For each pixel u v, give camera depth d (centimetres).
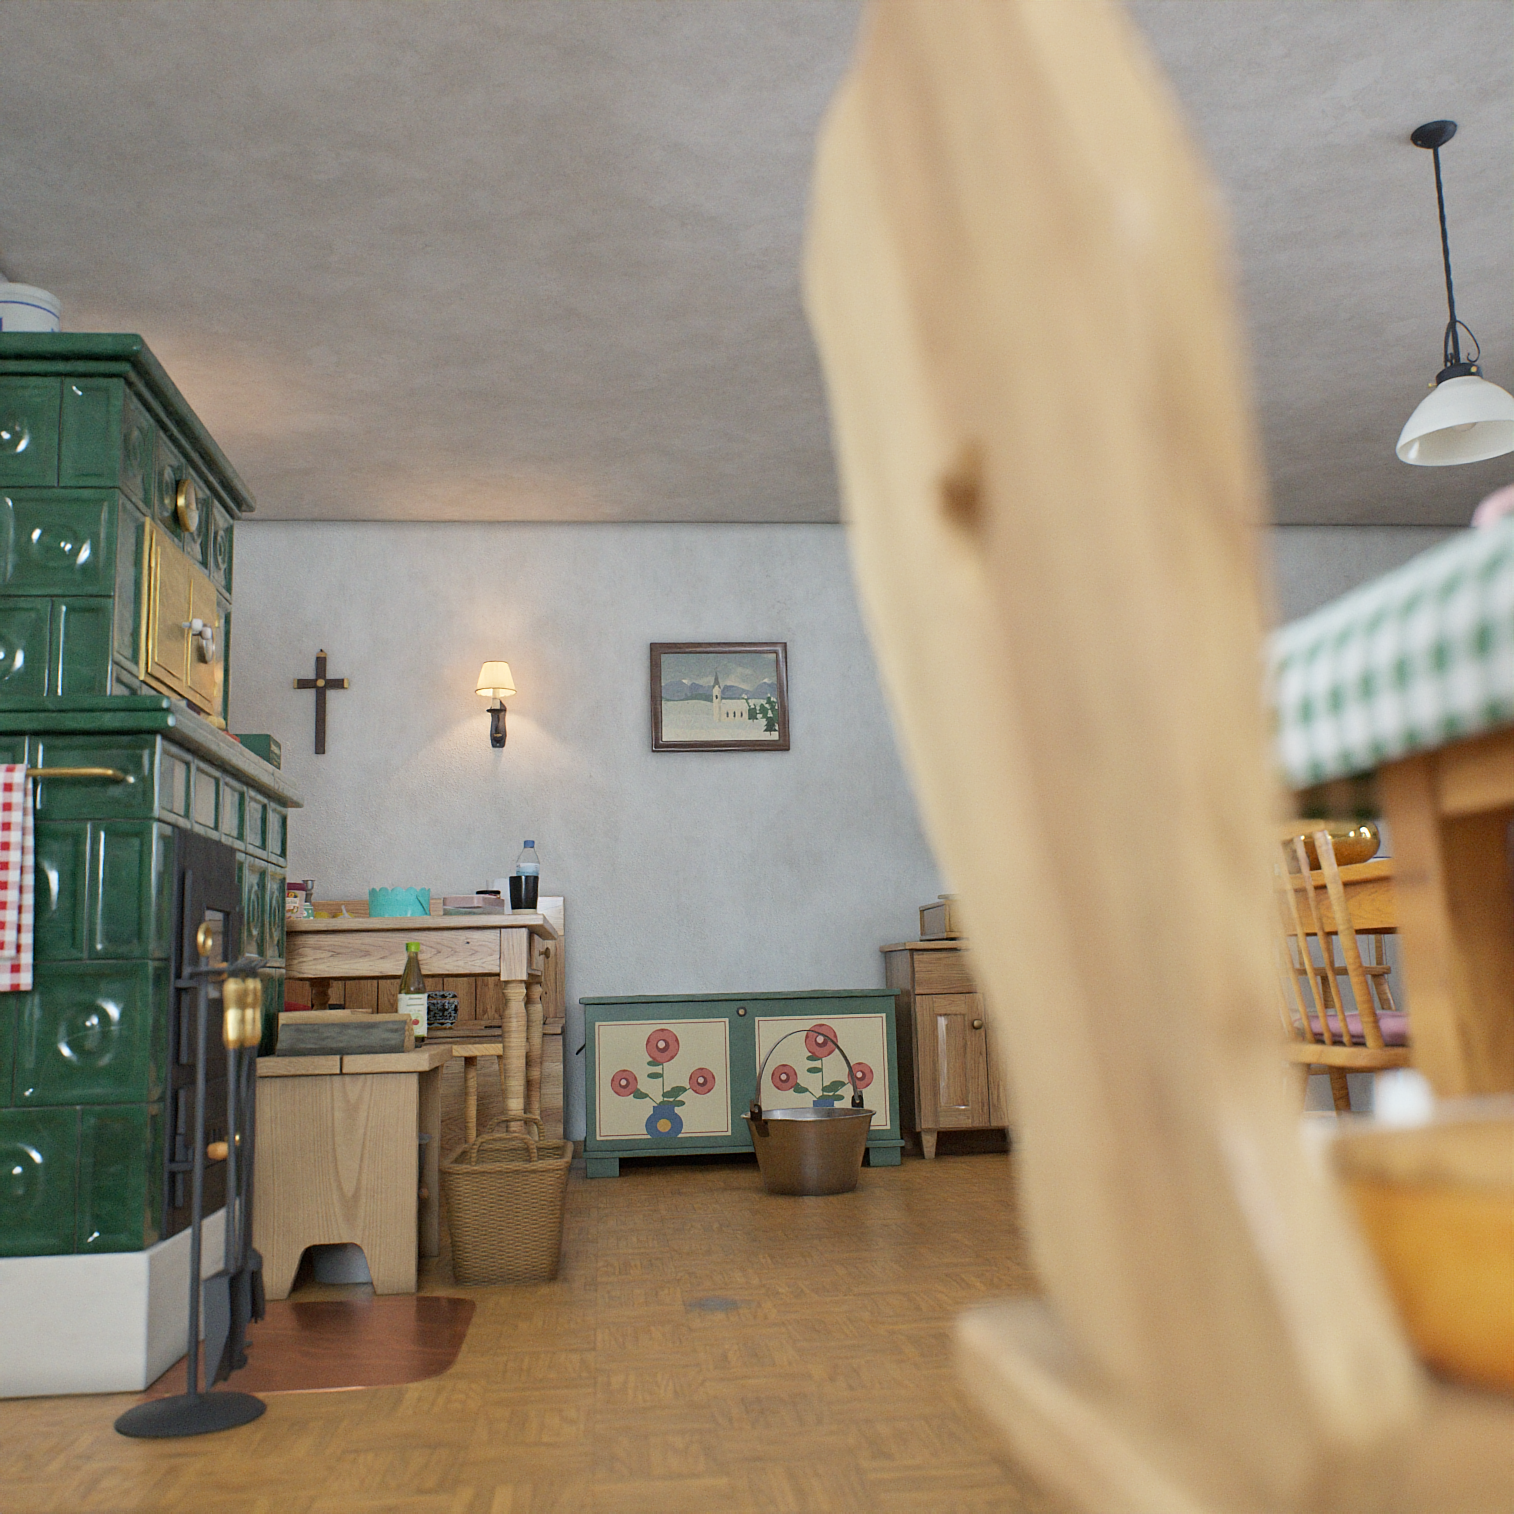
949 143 40.6
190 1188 245.8
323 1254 304.3
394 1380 225.3
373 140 300.6
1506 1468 37.8
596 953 527.0
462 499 521.0
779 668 547.3
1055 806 42.0
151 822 237.1
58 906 234.4
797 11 264.3
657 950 529.3
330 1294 292.5
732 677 545.6
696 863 535.4
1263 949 34.2
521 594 544.0
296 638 533.3
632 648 545.1
